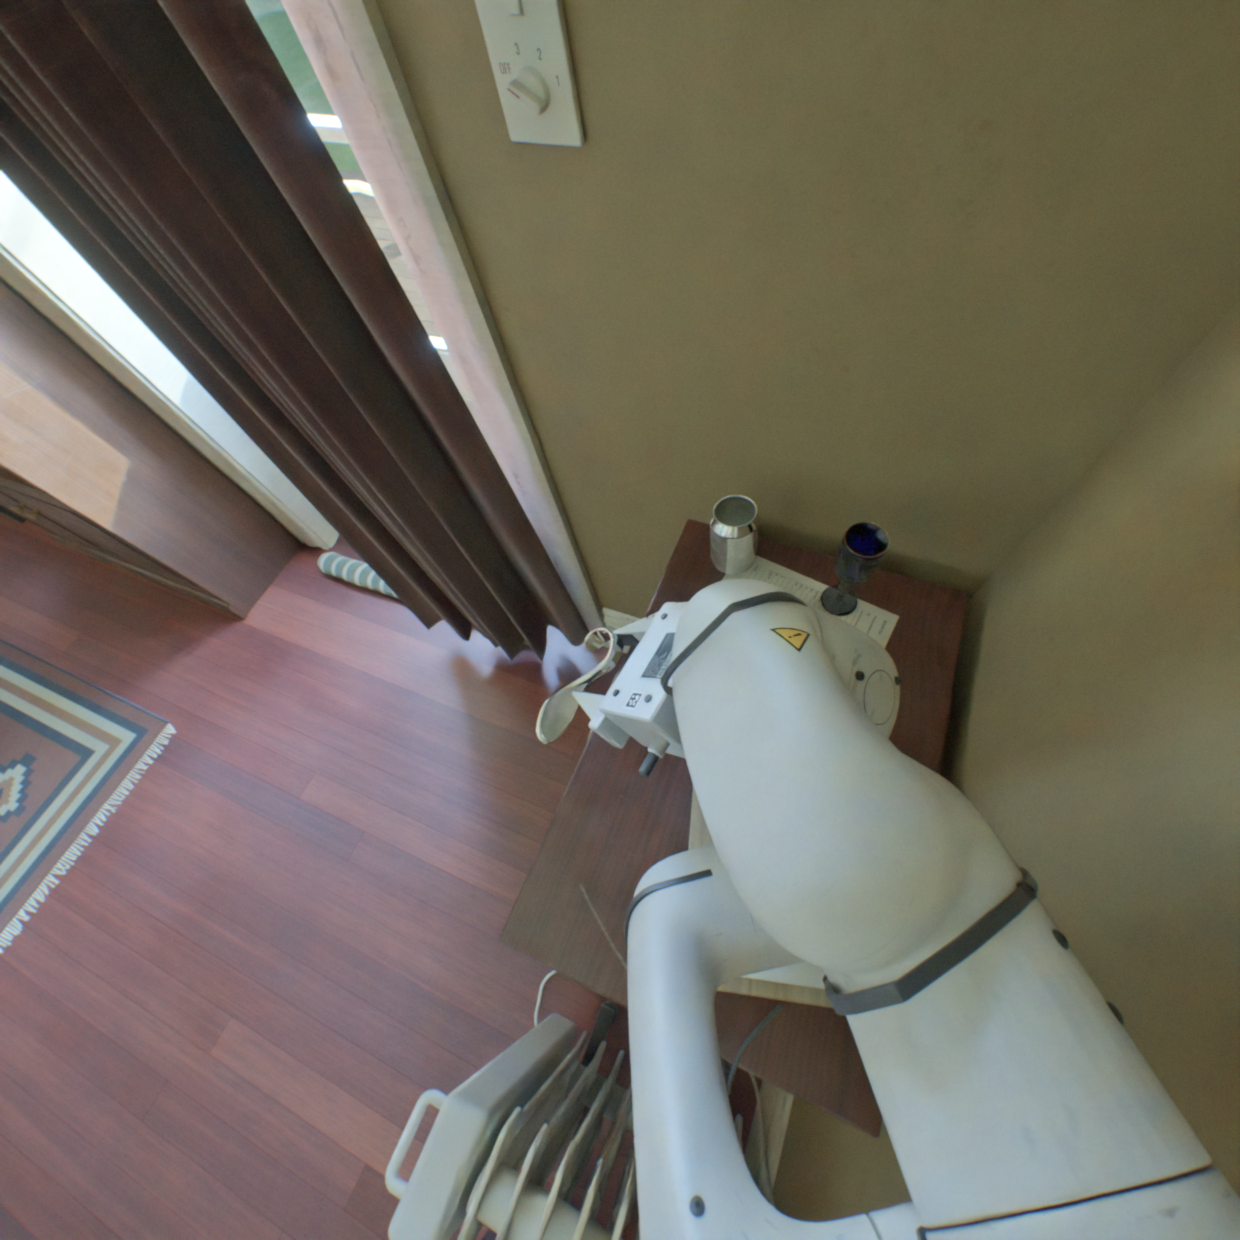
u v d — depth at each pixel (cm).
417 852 139.8
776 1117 94.4
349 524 118.5
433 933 130.7
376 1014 124.1
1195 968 27.4
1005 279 45.5
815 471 72.2
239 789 152.3
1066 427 54.2
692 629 25.7
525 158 51.9
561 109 46.4
